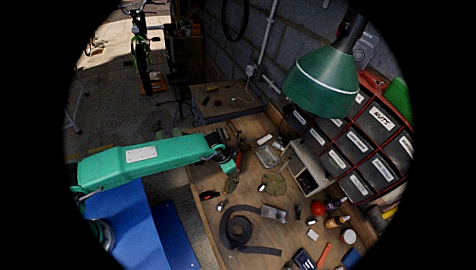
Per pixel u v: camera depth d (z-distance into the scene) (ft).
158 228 4.038
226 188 2.173
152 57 10.183
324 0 1.678
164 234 3.970
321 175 2.033
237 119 3.178
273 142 2.924
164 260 1.845
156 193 4.694
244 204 2.110
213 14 4.655
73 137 5.311
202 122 3.313
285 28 2.403
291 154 2.387
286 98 2.659
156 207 4.389
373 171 1.436
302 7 2.000
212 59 5.734
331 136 1.670
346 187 1.641
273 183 2.381
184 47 5.911
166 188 4.854
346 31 0.682
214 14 4.591
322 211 2.013
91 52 9.961
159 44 11.748
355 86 0.796
